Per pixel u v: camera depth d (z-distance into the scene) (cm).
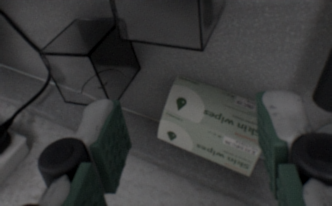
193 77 37.4
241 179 37.6
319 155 7.3
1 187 41.2
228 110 34.0
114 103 11.3
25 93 52.2
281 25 28.5
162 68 39.0
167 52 37.0
